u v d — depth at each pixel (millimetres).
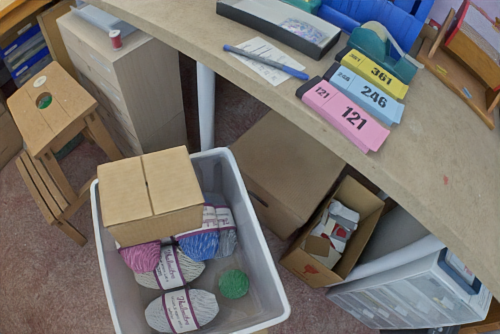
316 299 877
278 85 367
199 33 423
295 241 919
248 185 858
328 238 870
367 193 829
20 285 768
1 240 847
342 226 901
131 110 662
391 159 319
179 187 394
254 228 432
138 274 483
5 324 651
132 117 682
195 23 440
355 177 1153
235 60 389
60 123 592
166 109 786
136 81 610
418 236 526
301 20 454
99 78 662
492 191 306
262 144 884
